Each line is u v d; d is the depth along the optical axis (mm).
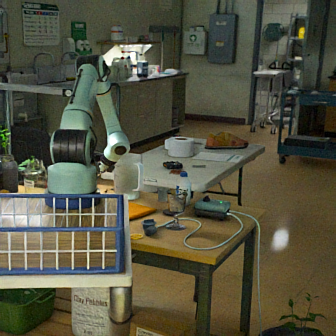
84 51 6967
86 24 7119
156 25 8792
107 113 2313
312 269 3818
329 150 6522
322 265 3889
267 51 12020
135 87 7056
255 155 3887
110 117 2330
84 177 1829
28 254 1441
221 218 2282
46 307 2573
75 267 1374
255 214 2379
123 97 6823
